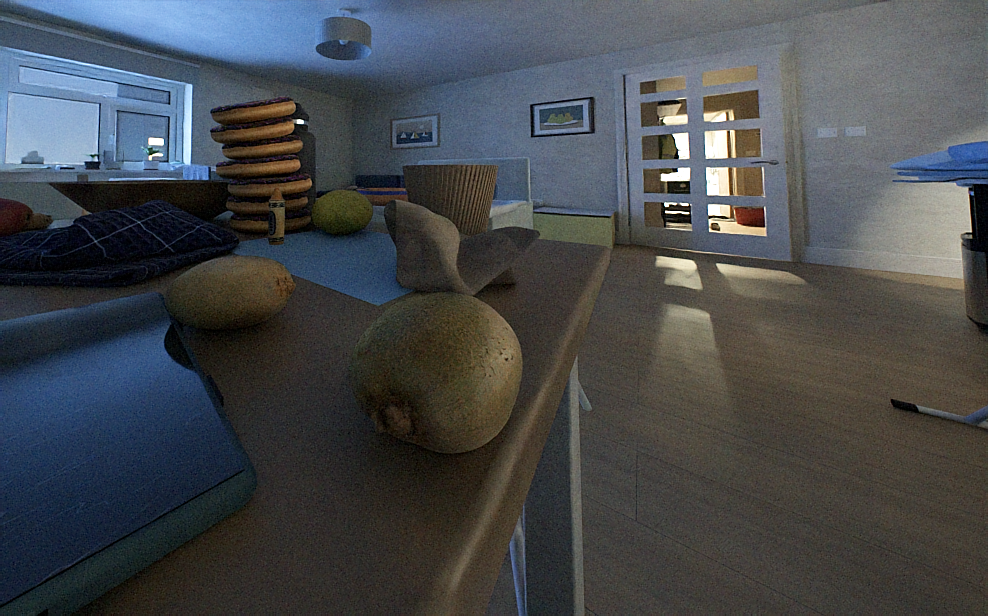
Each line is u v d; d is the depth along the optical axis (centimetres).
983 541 56.3
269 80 389.6
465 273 21.5
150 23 246.0
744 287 182.5
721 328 134.1
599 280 25.2
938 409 87.8
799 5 222.1
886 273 207.5
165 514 6.4
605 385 98.1
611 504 62.7
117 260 26.1
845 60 226.5
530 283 22.2
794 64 240.1
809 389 96.1
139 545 6.0
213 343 14.4
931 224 204.8
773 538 56.8
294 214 43.0
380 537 6.7
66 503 6.6
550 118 335.1
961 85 200.2
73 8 223.6
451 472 8.1
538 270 25.2
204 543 6.6
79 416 9.0
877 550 55.0
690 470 69.9
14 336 13.4
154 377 10.7
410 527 6.9
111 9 225.1
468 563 6.4
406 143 439.0
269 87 389.3
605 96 308.6
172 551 6.4
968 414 85.9
